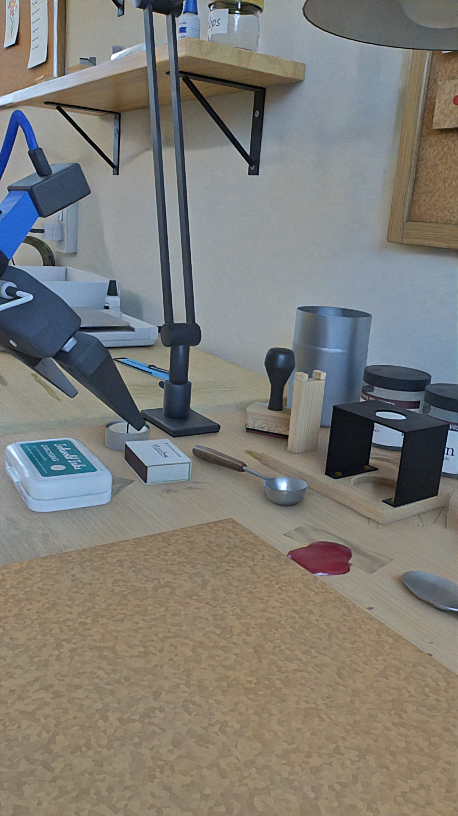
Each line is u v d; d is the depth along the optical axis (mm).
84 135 1220
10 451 505
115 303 1166
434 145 658
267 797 243
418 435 480
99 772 248
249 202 934
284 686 301
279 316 900
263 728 275
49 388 757
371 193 747
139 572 385
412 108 669
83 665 304
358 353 681
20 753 253
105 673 300
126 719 274
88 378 459
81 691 288
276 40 859
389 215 728
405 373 645
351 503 501
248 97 917
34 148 482
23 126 475
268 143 889
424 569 422
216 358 981
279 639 334
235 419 698
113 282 1162
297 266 861
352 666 318
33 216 488
